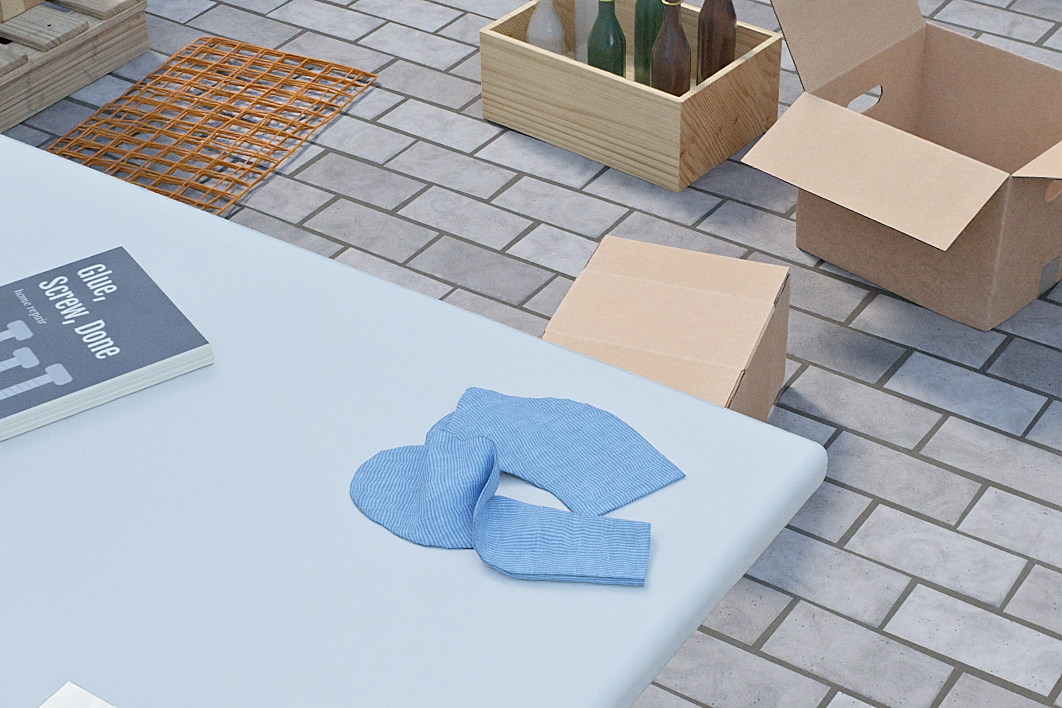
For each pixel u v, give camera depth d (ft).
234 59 11.174
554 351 4.632
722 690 7.049
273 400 4.495
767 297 8.054
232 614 3.916
